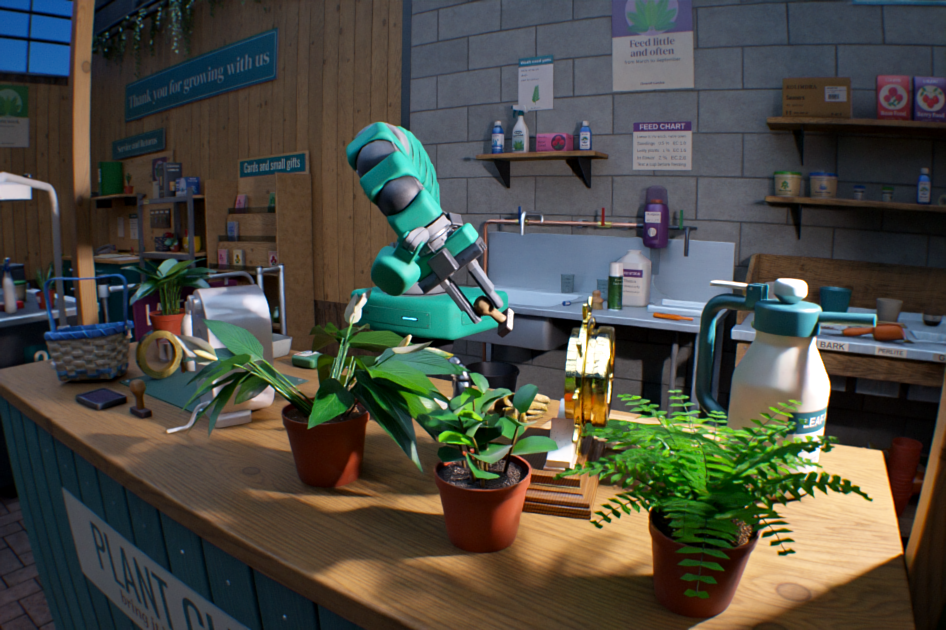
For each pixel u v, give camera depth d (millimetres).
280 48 4069
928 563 499
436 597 528
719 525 421
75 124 1336
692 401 2280
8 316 2280
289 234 3931
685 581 478
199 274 1590
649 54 2732
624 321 2365
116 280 4744
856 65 2245
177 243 4598
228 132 4509
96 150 5903
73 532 1006
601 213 3006
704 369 801
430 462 842
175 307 1518
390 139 880
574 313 2476
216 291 942
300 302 4083
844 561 549
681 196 2776
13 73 5196
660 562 498
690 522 429
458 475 627
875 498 679
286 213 3887
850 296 2261
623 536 637
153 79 5047
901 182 2229
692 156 2716
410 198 842
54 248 1233
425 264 874
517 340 2731
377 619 509
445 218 871
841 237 2409
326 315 4164
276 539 617
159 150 5124
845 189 2367
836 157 2366
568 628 482
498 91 3204
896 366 1773
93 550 953
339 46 3763
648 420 991
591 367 699
